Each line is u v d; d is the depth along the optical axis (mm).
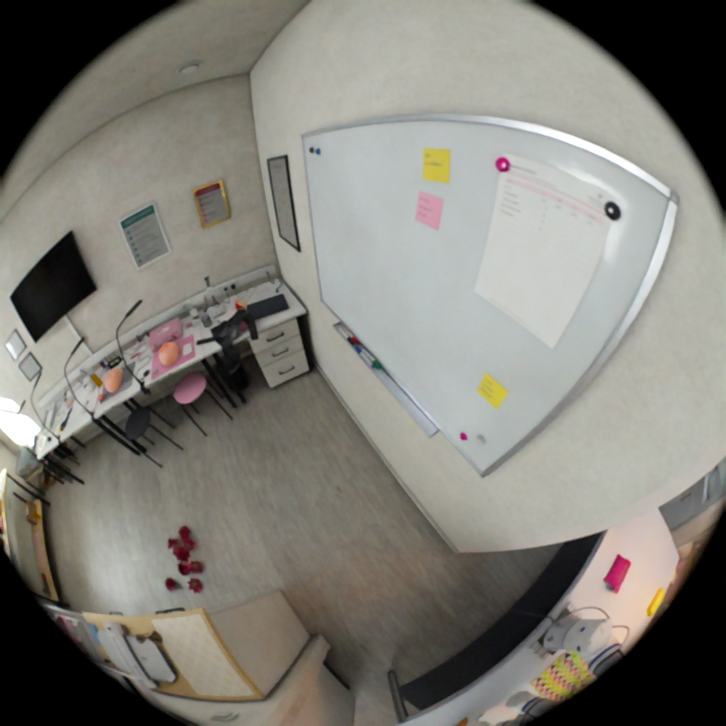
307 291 1625
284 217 1385
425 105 319
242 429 1912
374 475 1651
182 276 1610
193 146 1012
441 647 739
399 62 265
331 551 1289
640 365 207
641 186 93
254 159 1337
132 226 1100
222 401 2105
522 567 1037
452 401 716
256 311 1735
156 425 1896
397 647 785
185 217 1339
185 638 304
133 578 853
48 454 958
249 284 2028
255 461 1724
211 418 1978
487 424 606
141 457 1648
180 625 341
